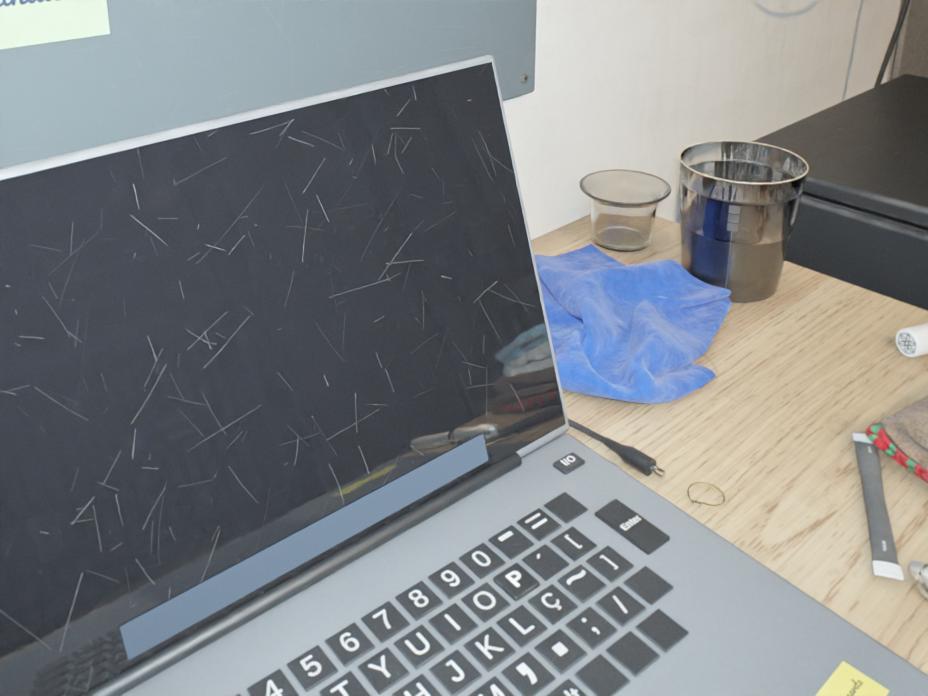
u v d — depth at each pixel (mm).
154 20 498
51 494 357
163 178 387
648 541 432
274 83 558
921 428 477
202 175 396
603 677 366
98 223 371
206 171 397
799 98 1027
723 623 390
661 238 768
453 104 473
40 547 355
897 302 656
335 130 434
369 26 594
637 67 814
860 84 1120
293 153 421
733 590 406
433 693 362
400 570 424
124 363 375
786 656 373
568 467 483
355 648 383
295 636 392
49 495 357
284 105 420
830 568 432
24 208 355
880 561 427
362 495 435
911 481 485
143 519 377
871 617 405
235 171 405
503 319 487
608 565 420
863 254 756
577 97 770
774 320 640
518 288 493
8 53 453
